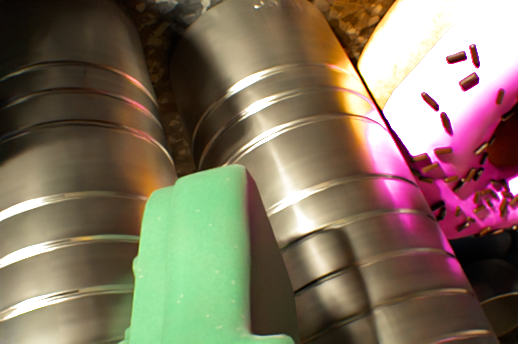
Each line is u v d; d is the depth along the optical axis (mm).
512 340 447
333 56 120
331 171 100
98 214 81
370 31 146
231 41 120
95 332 71
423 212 101
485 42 113
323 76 113
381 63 128
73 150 87
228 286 53
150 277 56
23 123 89
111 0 117
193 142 123
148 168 92
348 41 146
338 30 143
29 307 72
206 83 119
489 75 117
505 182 160
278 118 107
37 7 105
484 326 90
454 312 87
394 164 105
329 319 87
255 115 109
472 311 90
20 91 93
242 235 58
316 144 103
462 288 93
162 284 55
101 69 100
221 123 113
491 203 160
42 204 81
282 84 111
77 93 94
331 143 103
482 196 157
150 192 89
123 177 87
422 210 101
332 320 87
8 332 71
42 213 80
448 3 116
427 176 139
